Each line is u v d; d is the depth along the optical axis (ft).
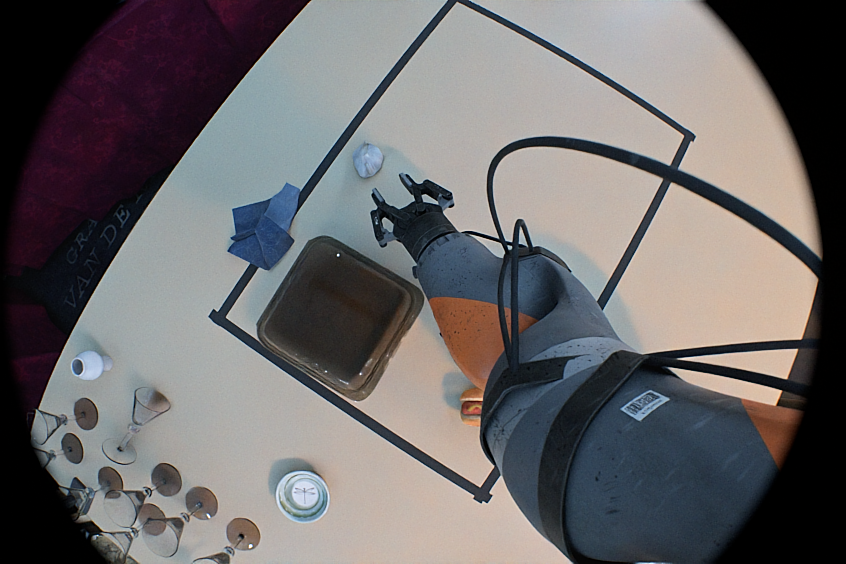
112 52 2.761
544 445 0.628
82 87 2.845
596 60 2.239
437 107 2.201
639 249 2.120
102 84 3.001
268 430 2.022
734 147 2.188
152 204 2.147
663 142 2.186
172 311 2.085
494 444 0.788
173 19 2.864
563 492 0.564
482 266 1.334
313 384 2.046
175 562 1.939
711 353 0.564
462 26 2.258
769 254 2.119
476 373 1.226
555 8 2.277
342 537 1.966
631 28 2.268
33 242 4.159
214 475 1.996
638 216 2.139
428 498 1.988
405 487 1.994
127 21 2.562
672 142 2.186
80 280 4.752
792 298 2.092
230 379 2.049
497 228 1.153
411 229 1.609
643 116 2.202
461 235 1.492
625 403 0.566
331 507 1.982
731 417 0.436
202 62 3.544
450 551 1.958
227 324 2.077
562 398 0.654
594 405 0.589
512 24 2.260
